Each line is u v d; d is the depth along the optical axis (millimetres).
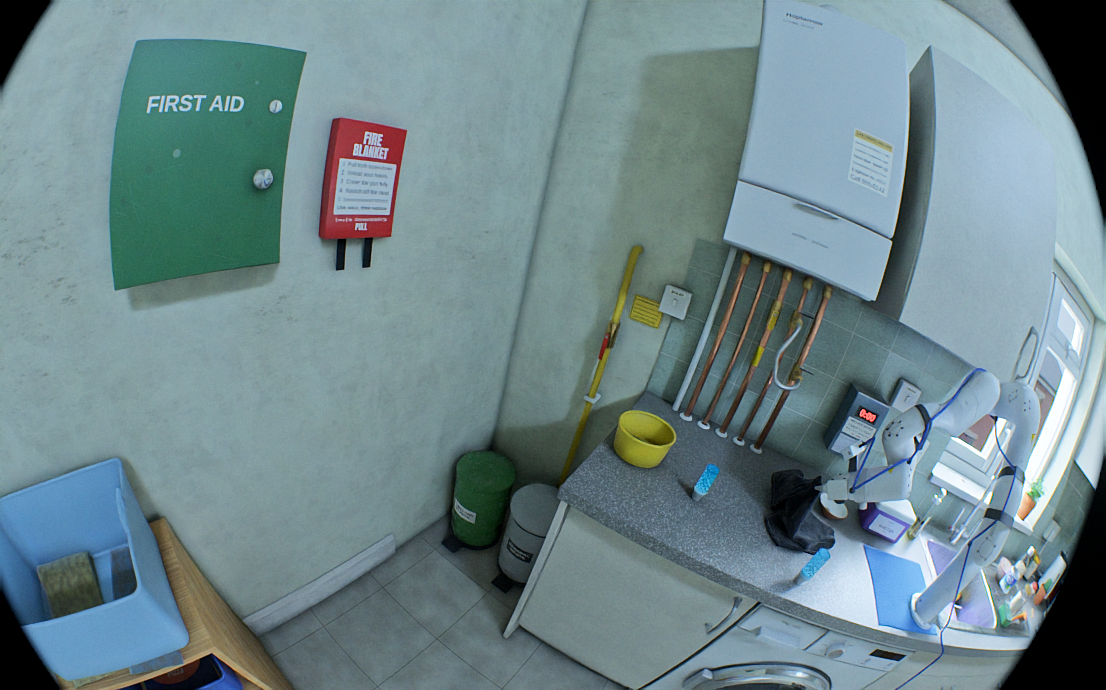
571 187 1211
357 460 987
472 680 864
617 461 820
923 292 444
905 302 478
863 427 722
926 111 347
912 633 265
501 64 842
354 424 934
